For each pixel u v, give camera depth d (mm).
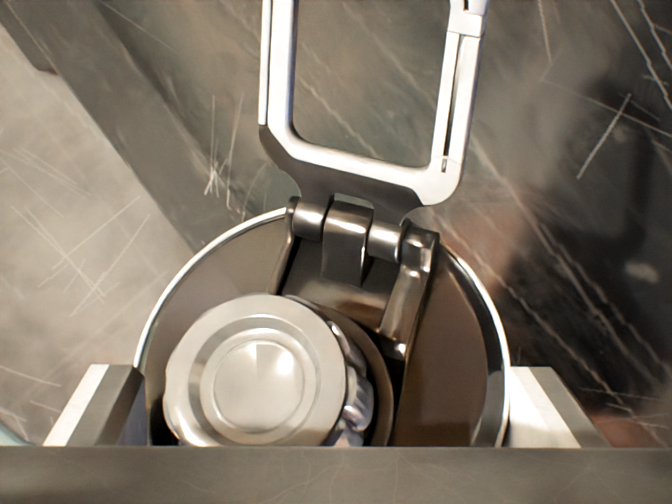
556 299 340
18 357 505
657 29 257
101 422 161
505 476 121
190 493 116
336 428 164
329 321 170
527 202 322
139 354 206
